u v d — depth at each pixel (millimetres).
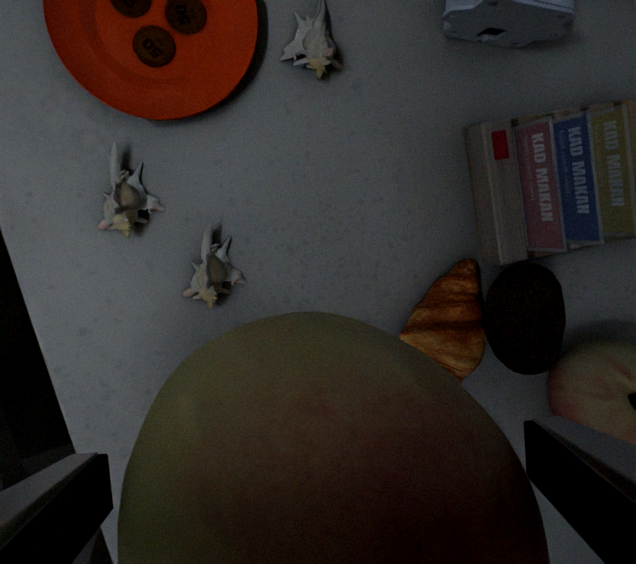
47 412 1199
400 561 69
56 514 79
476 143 398
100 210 355
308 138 384
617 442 82
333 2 380
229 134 371
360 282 403
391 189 403
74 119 347
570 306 450
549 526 464
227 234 376
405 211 407
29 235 346
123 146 355
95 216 355
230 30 355
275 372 84
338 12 382
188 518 74
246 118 373
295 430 76
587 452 79
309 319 99
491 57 413
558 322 404
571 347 454
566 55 429
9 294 1160
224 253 373
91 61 335
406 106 400
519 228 400
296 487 71
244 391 82
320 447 74
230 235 377
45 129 343
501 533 76
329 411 78
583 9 429
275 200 382
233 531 71
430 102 404
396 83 397
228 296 380
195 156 367
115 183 340
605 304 458
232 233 377
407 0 393
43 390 1193
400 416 79
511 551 76
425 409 82
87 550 1245
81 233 353
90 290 358
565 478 82
